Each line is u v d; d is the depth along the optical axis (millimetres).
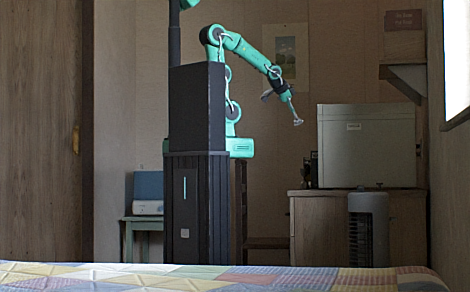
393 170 2895
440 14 2303
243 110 4187
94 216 3657
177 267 1566
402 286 1238
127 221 3929
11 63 3830
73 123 3743
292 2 4156
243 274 1445
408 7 4021
